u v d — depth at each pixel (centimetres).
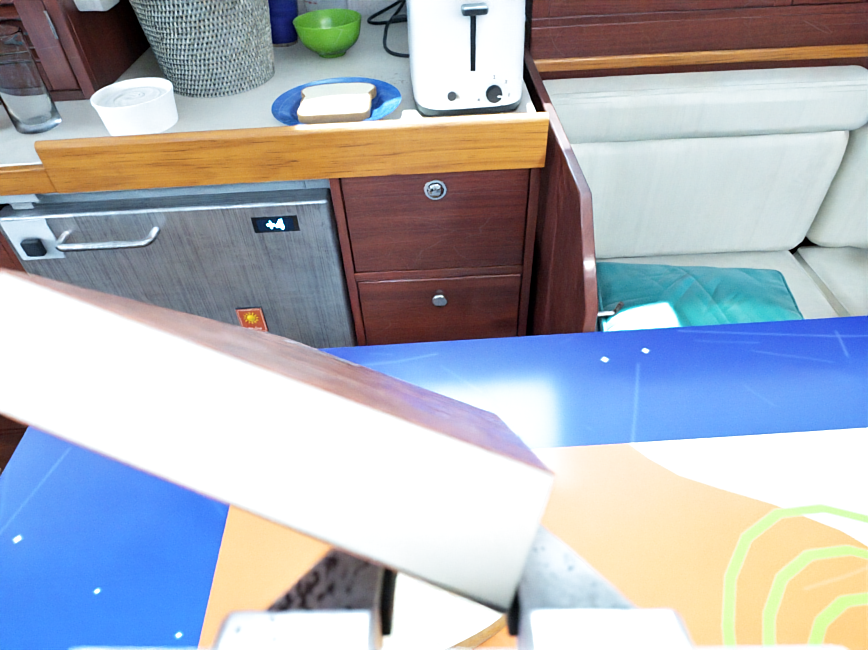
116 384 10.2
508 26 77.8
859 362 52.9
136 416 10.1
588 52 107.3
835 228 125.2
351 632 8.9
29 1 88.1
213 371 10.1
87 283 95.3
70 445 50.3
